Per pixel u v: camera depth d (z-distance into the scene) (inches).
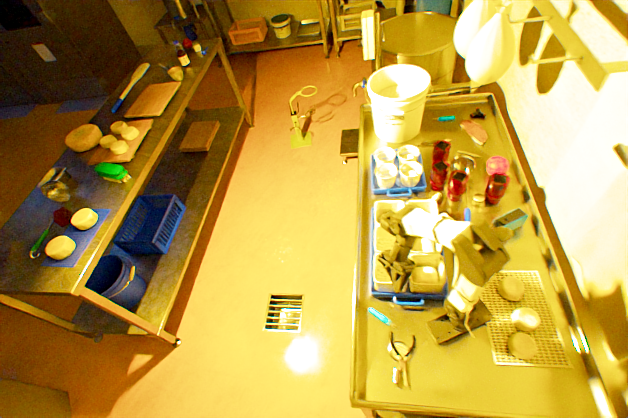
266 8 162.68
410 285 42.36
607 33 34.07
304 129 123.28
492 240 27.66
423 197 52.62
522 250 44.37
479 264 27.03
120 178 65.39
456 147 58.11
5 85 165.95
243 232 97.88
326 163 109.98
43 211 65.52
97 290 76.36
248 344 76.98
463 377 36.50
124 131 73.71
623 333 27.17
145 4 166.63
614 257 27.79
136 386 75.43
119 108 86.23
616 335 28.06
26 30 140.97
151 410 71.70
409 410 34.53
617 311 27.81
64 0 141.87
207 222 102.80
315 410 66.39
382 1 155.26
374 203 53.57
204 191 97.94
